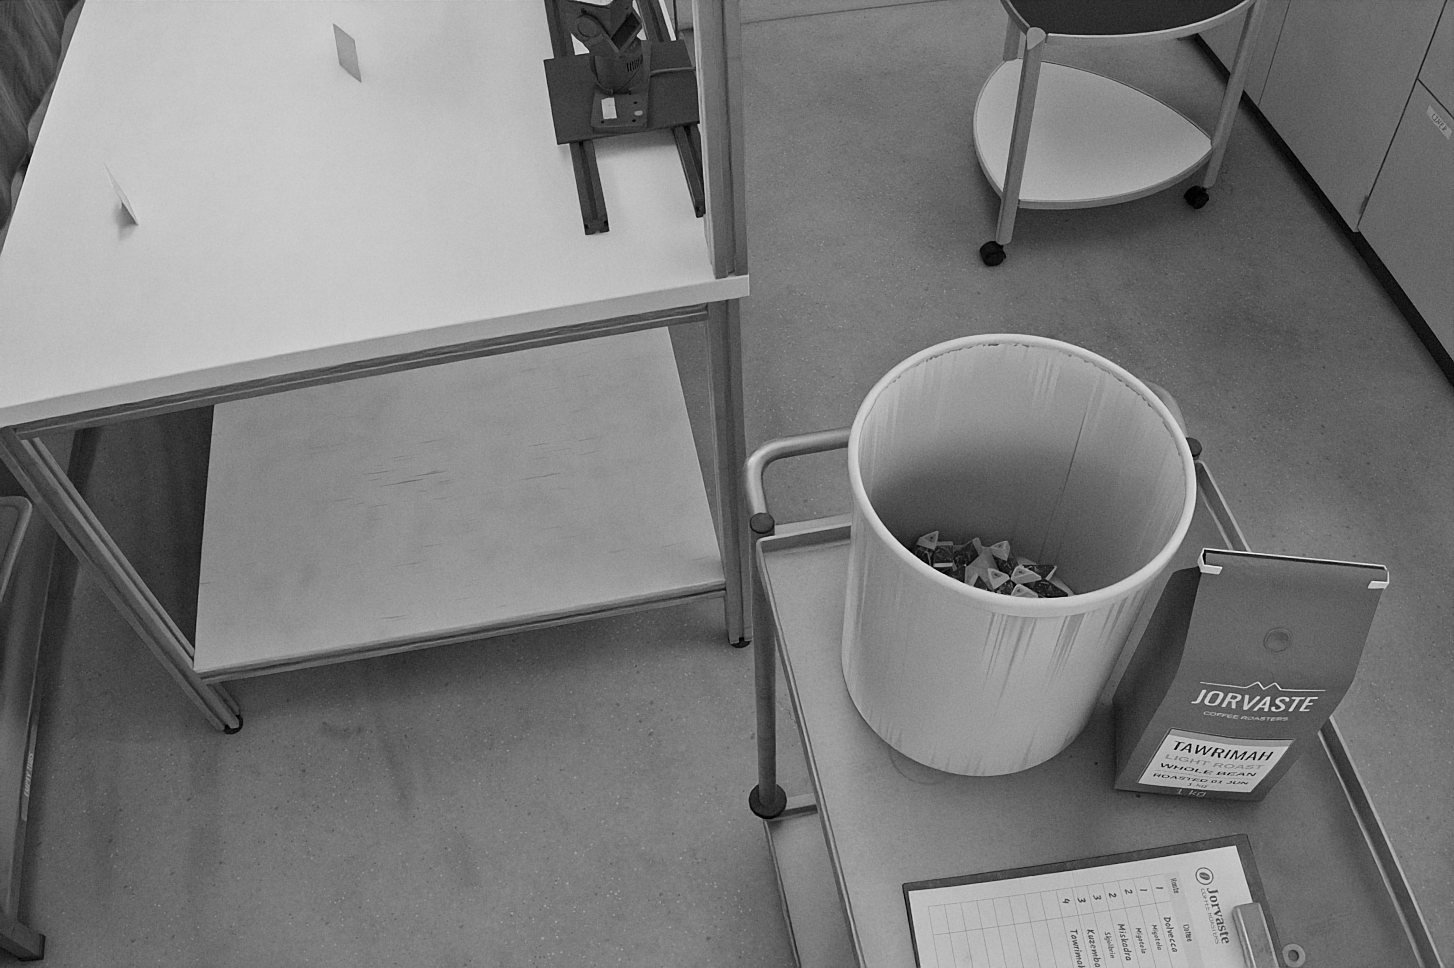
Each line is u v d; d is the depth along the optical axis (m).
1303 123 2.694
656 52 1.672
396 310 1.432
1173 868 1.008
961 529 1.201
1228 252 2.706
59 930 1.864
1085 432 1.033
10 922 1.762
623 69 1.566
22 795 1.899
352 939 1.851
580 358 2.273
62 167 1.660
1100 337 2.559
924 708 1.010
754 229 2.813
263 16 1.872
